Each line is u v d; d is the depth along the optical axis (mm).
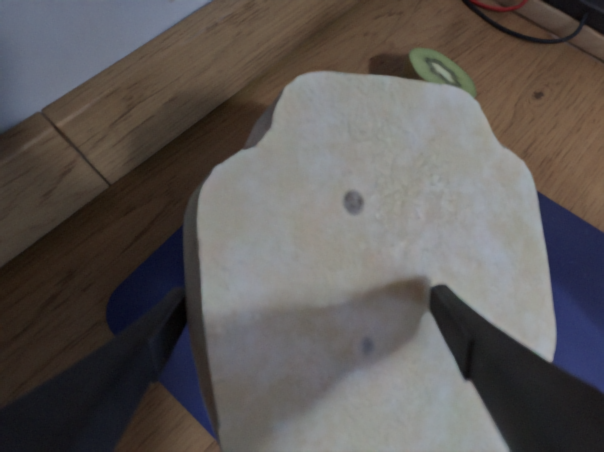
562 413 56
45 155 219
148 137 271
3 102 203
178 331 95
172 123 280
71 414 59
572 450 50
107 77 227
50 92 218
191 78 264
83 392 63
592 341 235
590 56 337
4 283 247
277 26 294
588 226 266
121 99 232
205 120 301
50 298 243
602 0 315
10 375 225
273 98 311
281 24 296
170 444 212
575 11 324
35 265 252
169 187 277
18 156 207
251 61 299
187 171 282
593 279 250
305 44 336
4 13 177
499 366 68
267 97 311
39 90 213
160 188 276
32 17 187
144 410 219
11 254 249
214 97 295
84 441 58
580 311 242
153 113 259
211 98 293
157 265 249
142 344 79
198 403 217
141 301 240
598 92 320
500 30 347
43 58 203
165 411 219
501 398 65
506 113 309
